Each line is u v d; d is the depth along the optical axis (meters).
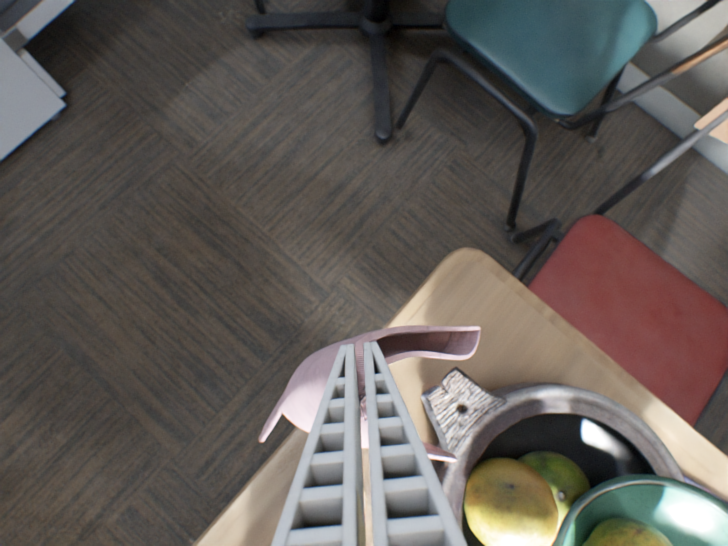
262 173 1.349
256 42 1.449
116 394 1.178
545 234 0.919
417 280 1.311
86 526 1.105
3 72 1.122
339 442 0.101
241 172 1.345
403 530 0.076
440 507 0.079
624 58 0.987
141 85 1.383
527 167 1.096
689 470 0.508
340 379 0.117
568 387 0.417
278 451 0.481
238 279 1.271
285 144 1.376
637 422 0.413
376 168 1.382
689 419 0.814
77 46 1.396
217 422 1.182
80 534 1.100
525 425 0.479
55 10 1.134
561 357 0.526
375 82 1.371
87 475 1.131
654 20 1.015
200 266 1.271
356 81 1.445
